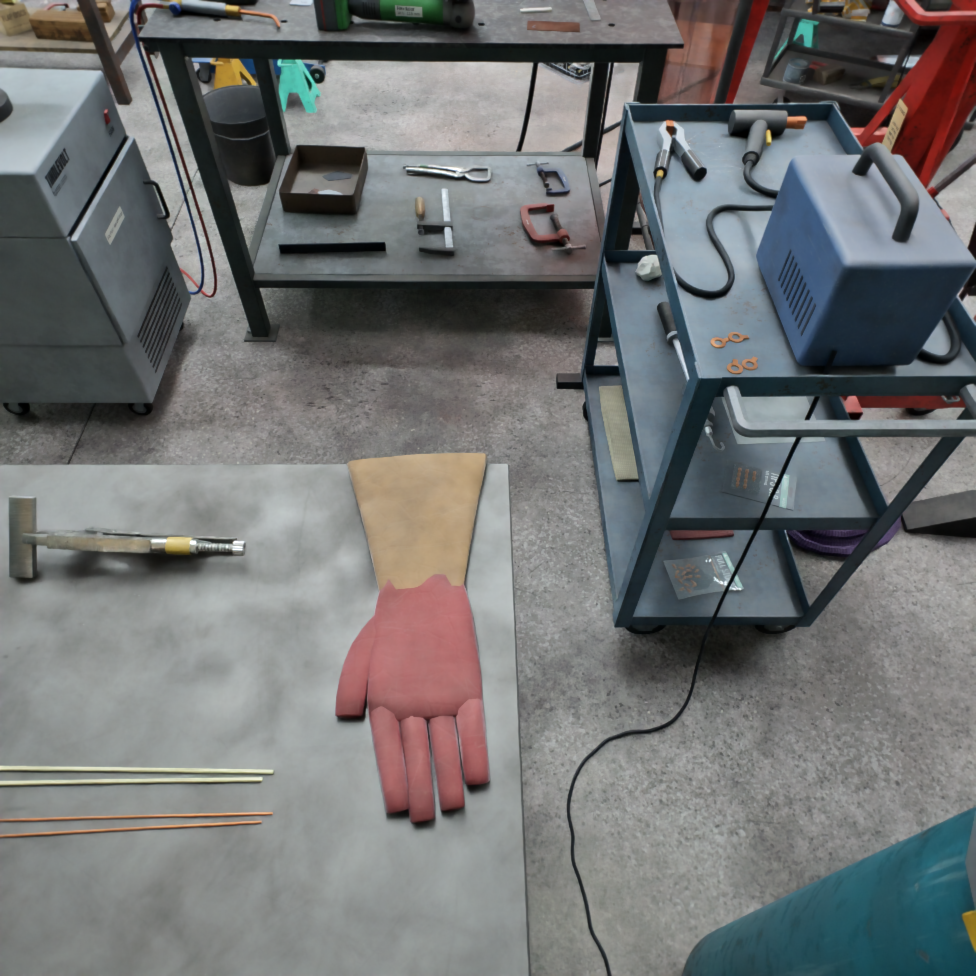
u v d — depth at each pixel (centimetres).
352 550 74.6
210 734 62.9
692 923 132.5
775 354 104.1
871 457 201.3
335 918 54.7
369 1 160.9
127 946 53.5
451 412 209.9
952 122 162.1
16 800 59.6
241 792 60.0
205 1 165.4
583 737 152.6
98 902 55.2
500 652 67.8
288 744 62.4
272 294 242.0
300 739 62.7
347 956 53.2
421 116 318.7
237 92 278.3
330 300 240.5
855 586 176.0
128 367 187.2
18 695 64.9
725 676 161.4
